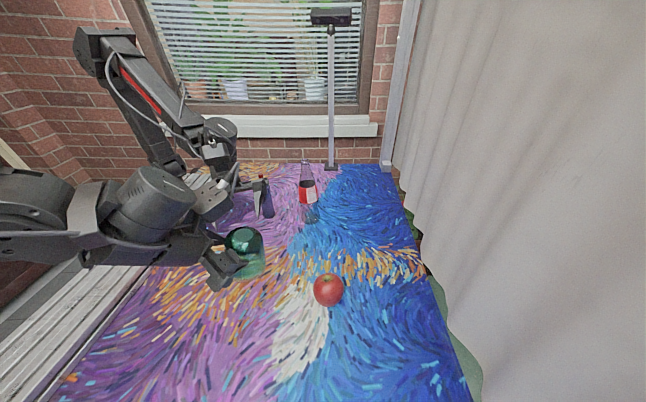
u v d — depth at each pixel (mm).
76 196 249
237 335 497
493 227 387
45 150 1481
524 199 315
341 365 452
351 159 1614
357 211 807
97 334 500
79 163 1651
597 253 257
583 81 262
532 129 330
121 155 1612
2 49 1284
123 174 1698
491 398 391
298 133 1460
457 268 510
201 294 571
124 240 260
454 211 498
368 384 430
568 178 267
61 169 1554
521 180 334
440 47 626
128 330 514
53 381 438
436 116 617
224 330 505
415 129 770
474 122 423
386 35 1210
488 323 414
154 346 487
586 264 267
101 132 1521
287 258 650
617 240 239
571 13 284
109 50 511
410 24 751
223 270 347
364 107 1434
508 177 367
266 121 1423
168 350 481
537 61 320
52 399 433
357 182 953
